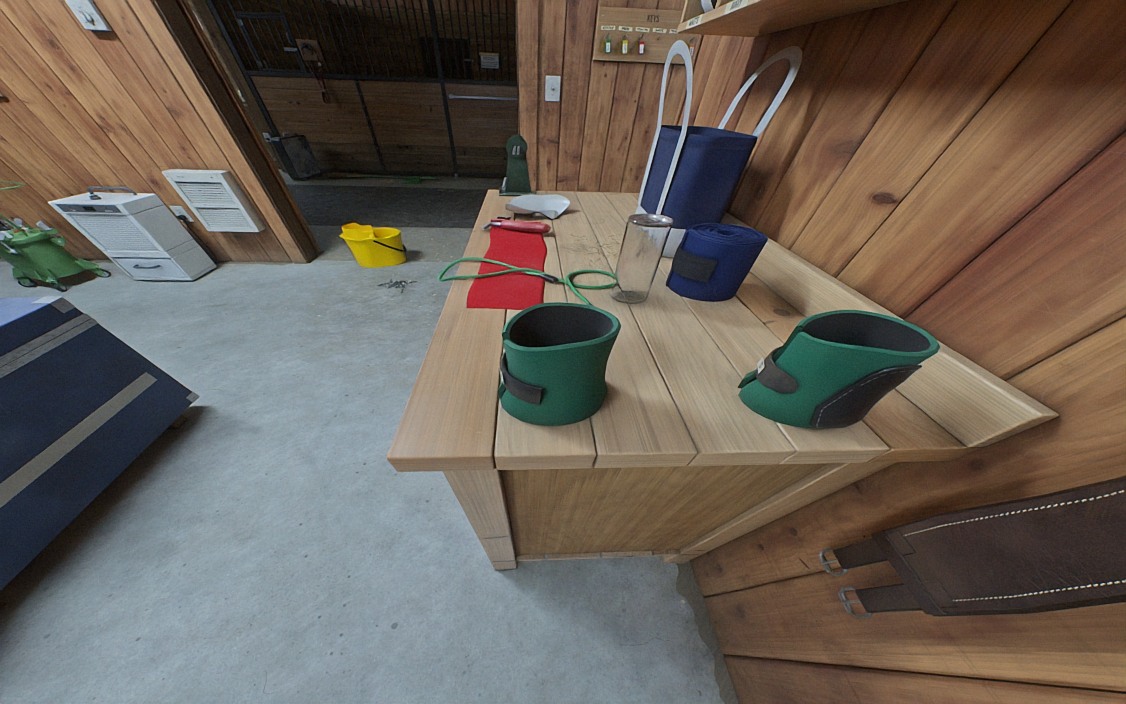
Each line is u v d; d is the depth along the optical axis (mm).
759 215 670
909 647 410
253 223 2180
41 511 900
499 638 828
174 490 1098
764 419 358
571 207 995
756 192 678
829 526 518
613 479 449
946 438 346
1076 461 284
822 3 429
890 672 434
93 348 1020
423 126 4591
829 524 518
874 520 450
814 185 541
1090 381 276
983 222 341
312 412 1376
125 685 744
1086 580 237
